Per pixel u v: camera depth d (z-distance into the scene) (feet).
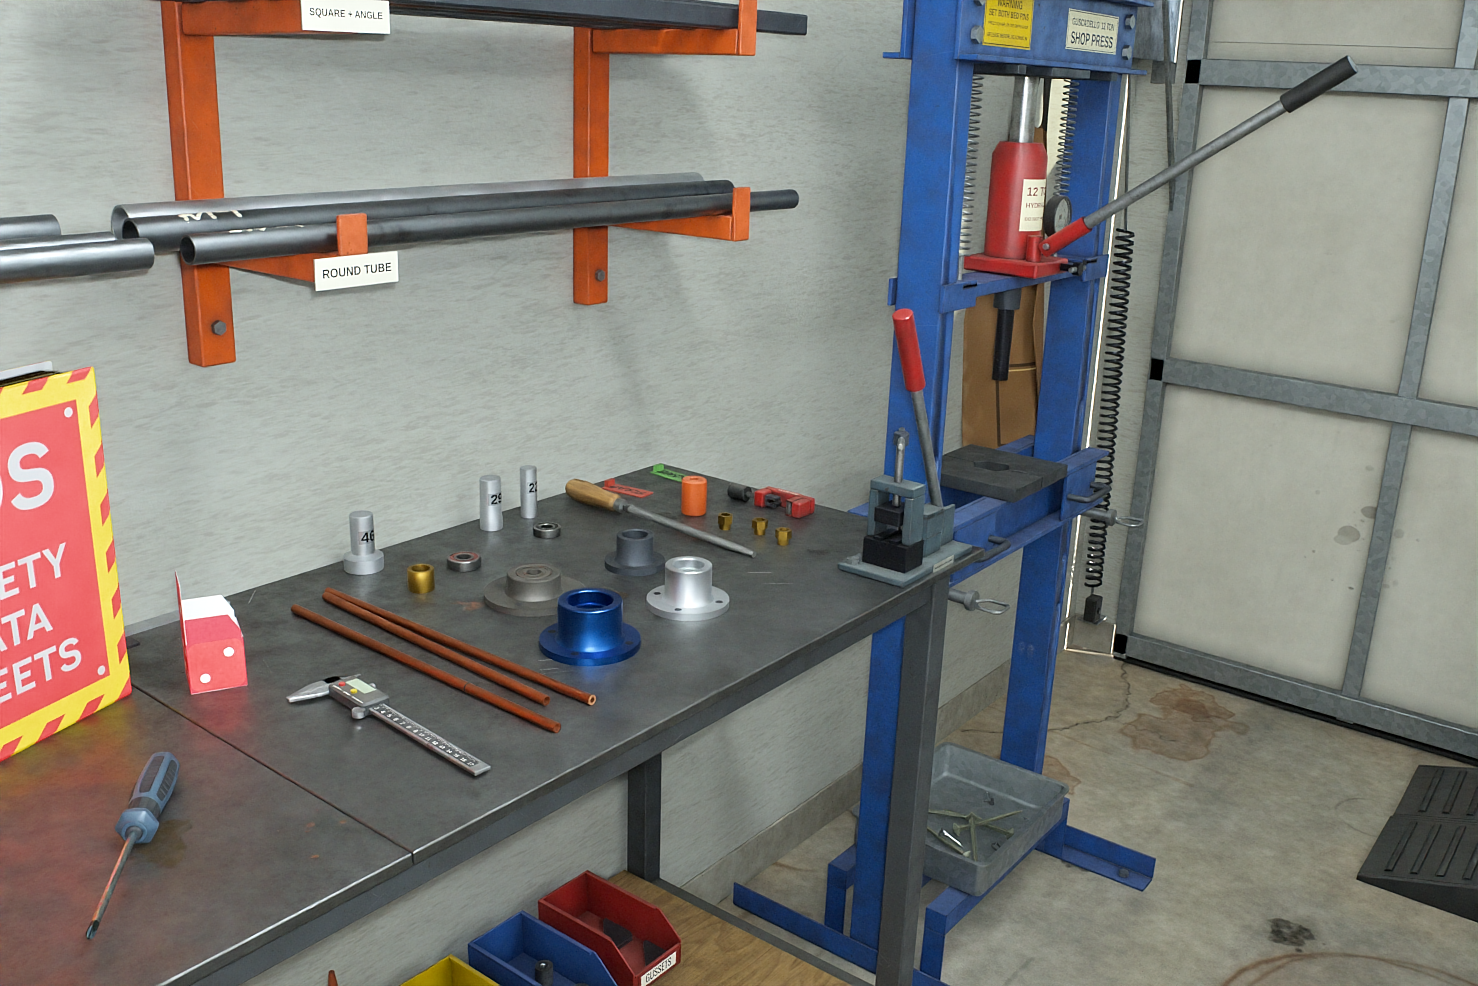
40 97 3.834
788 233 7.020
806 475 7.668
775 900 7.914
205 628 3.866
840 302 7.569
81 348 4.103
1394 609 9.922
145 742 3.614
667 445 6.580
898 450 4.975
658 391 6.435
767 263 6.926
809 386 7.495
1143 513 10.936
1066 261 6.852
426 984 5.723
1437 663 9.804
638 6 4.586
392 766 3.548
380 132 4.832
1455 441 9.398
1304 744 10.037
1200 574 10.848
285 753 3.590
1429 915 7.905
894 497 5.033
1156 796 9.229
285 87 4.480
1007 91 8.652
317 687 3.931
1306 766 9.700
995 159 6.672
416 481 5.330
